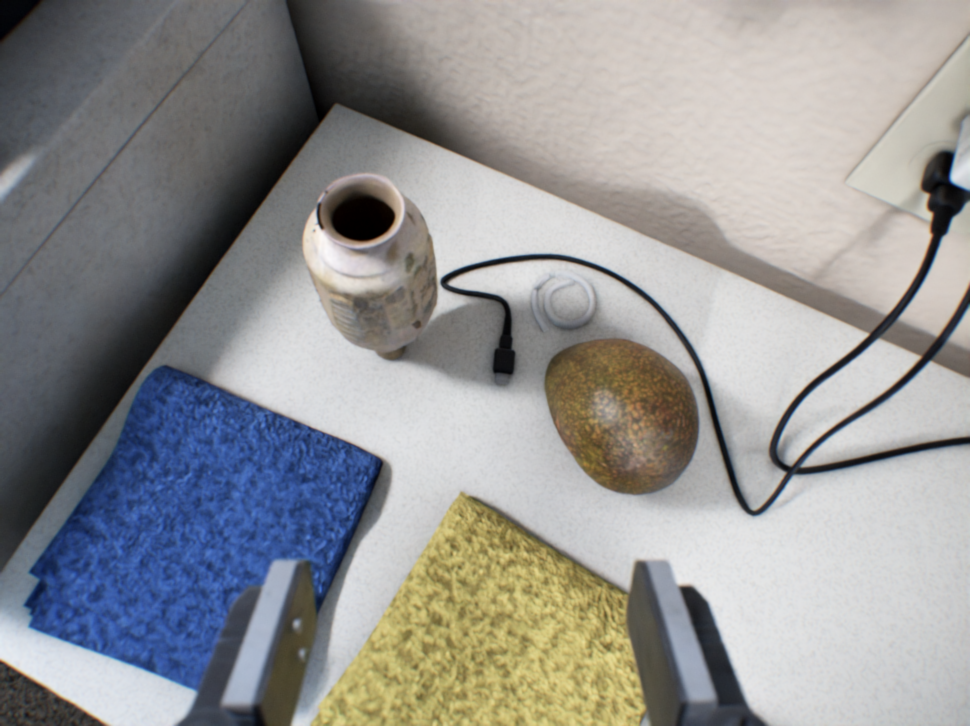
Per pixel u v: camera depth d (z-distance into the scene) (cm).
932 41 27.7
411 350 40.2
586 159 44.1
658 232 47.3
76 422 40.3
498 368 39.4
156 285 41.9
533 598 33.8
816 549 37.1
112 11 33.0
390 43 42.8
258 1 39.0
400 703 32.1
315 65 48.3
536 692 33.0
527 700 32.9
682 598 14.2
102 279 37.1
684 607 13.4
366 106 49.9
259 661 12.1
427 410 39.0
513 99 42.3
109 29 32.5
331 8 42.4
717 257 46.8
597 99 39.1
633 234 43.7
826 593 36.3
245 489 35.5
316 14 43.5
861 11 28.0
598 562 36.4
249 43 39.9
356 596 35.2
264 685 11.7
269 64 42.7
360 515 36.5
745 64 32.8
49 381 36.6
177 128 37.4
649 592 13.8
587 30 35.2
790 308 42.3
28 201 30.4
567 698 32.7
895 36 28.3
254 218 42.9
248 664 12.1
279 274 41.6
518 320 41.2
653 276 42.7
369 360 39.9
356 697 32.1
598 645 33.1
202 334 40.0
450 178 44.6
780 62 31.8
